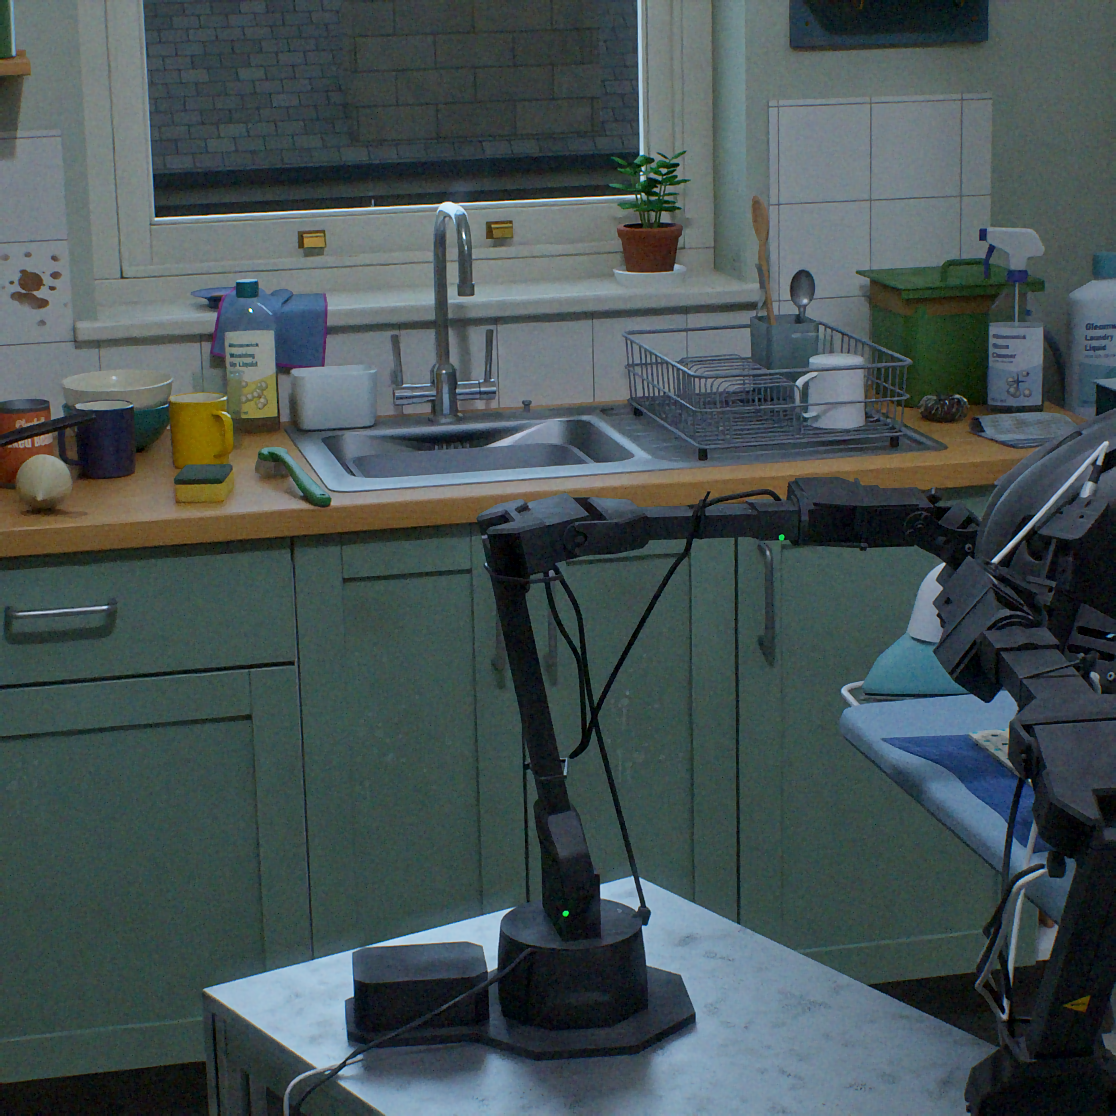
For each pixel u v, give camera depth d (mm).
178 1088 3668
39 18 3822
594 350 4114
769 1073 2193
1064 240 4259
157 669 3462
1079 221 4257
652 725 3646
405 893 3619
